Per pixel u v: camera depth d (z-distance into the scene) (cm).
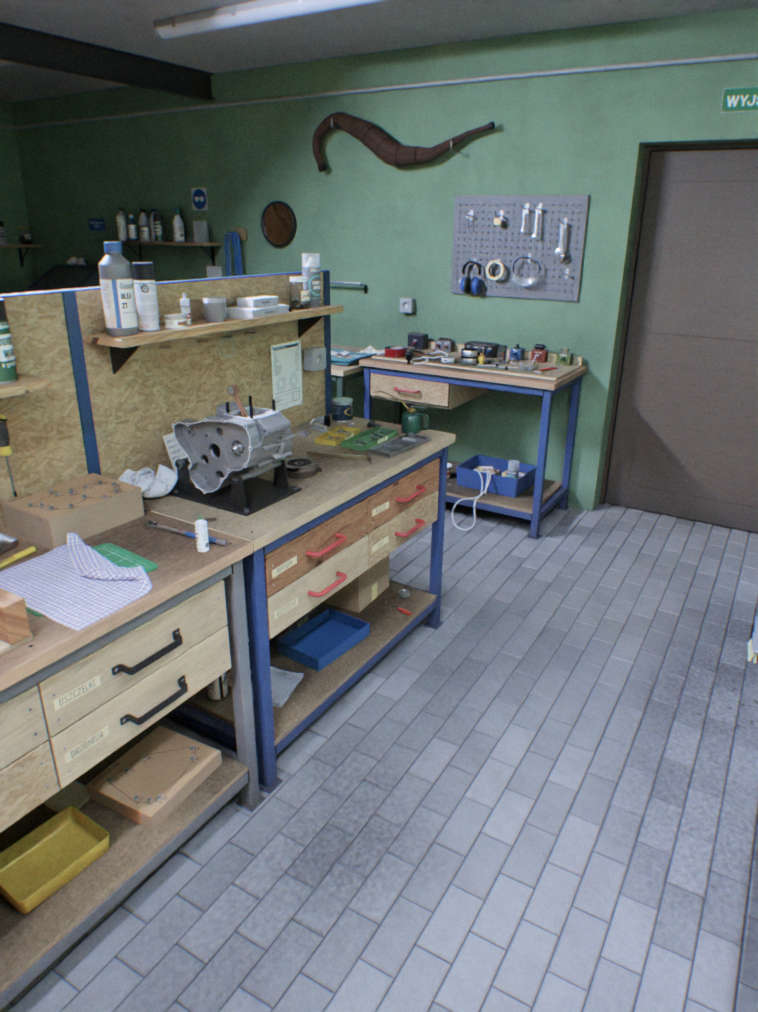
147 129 518.9
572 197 378.2
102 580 157.8
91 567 163.1
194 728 240.9
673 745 235.0
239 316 231.6
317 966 162.8
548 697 258.8
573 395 407.4
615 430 424.2
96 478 198.0
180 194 521.7
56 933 152.4
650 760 228.2
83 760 148.3
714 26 323.1
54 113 564.1
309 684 238.4
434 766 225.0
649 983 159.6
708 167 356.6
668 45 334.9
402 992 157.4
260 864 189.2
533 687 264.6
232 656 189.3
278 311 240.3
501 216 401.2
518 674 272.2
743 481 394.7
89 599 150.1
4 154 591.7
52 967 161.5
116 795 184.5
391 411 483.9
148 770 193.3
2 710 129.1
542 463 375.3
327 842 196.4
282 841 196.5
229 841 196.8
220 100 477.6
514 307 415.9
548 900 179.8
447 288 434.3
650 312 393.1
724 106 330.7
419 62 399.6
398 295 453.4
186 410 231.8
